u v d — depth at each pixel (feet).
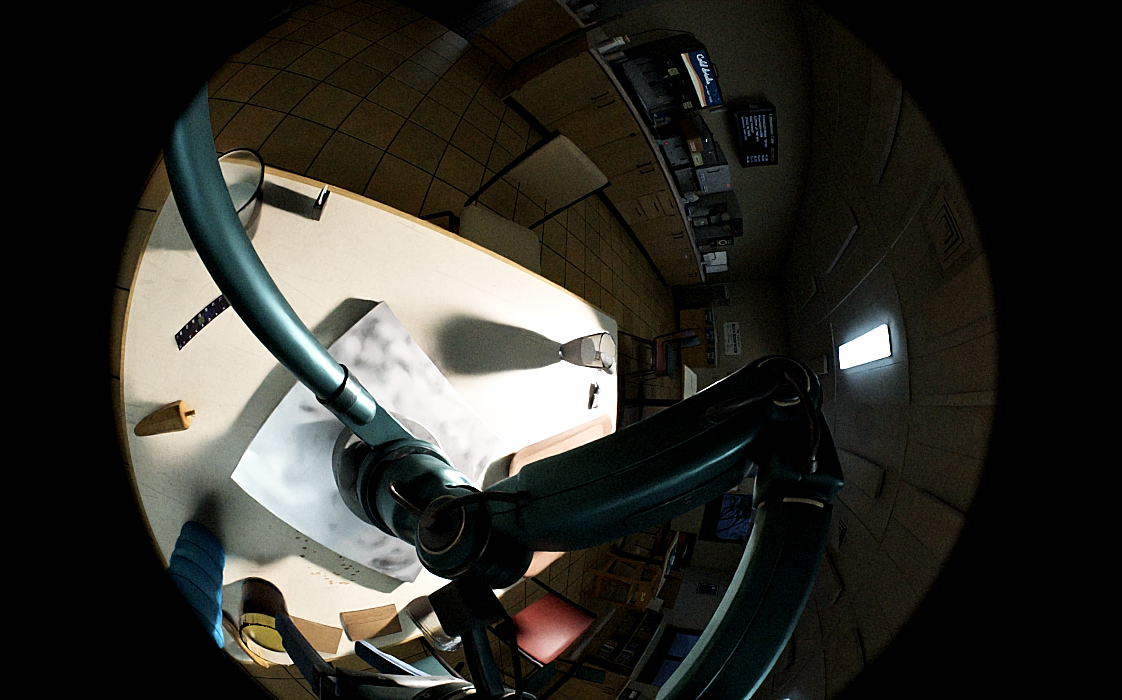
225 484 0.308
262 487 0.437
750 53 2.194
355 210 0.825
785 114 3.794
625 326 10.003
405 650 2.005
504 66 4.538
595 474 0.417
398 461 0.645
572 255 7.026
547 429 1.897
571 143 1.975
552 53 3.789
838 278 6.193
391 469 0.612
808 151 4.738
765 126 4.500
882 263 2.928
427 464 0.629
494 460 1.470
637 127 5.182
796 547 0.188
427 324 1.174
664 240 10.980
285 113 1.040
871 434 3.843
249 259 0.168
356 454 0.695
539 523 0.384
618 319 9.450
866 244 3.543
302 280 0.673
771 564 0.195
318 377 0.347
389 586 0.781
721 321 19.037
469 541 0.396
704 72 2.896
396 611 0.741
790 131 4.383
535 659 1.356
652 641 8.500
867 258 3.706
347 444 0.678
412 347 1.060
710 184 7.467
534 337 1.824
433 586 0.978
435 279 1.208
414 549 0.920
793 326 14.024
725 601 0.225
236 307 0.171
